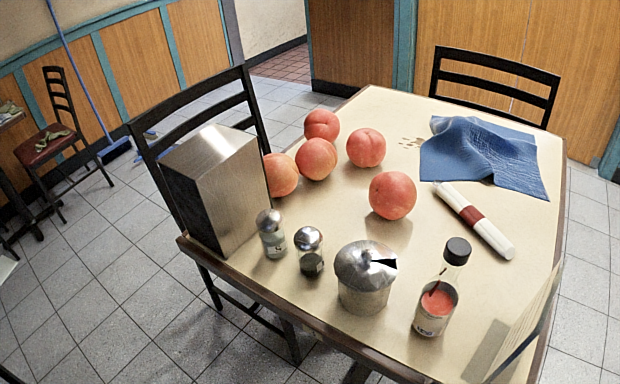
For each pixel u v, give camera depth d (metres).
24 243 1.697
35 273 1.510
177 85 2.763
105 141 2.383
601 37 1.293
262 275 0.512
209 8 2.689
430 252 0.514
